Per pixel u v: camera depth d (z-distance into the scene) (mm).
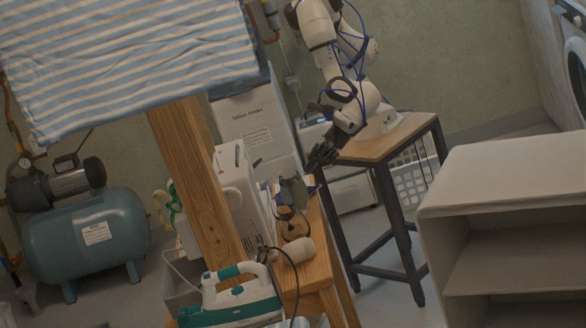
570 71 4241
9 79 1960
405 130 3817
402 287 4104
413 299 3993
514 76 5048
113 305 4797
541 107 5118
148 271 5021
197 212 2568
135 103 1991
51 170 5100
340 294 3631
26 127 5005
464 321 2969
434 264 2800
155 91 1988
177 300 2806
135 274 4929
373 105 3234
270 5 4708
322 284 2801
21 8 1917
